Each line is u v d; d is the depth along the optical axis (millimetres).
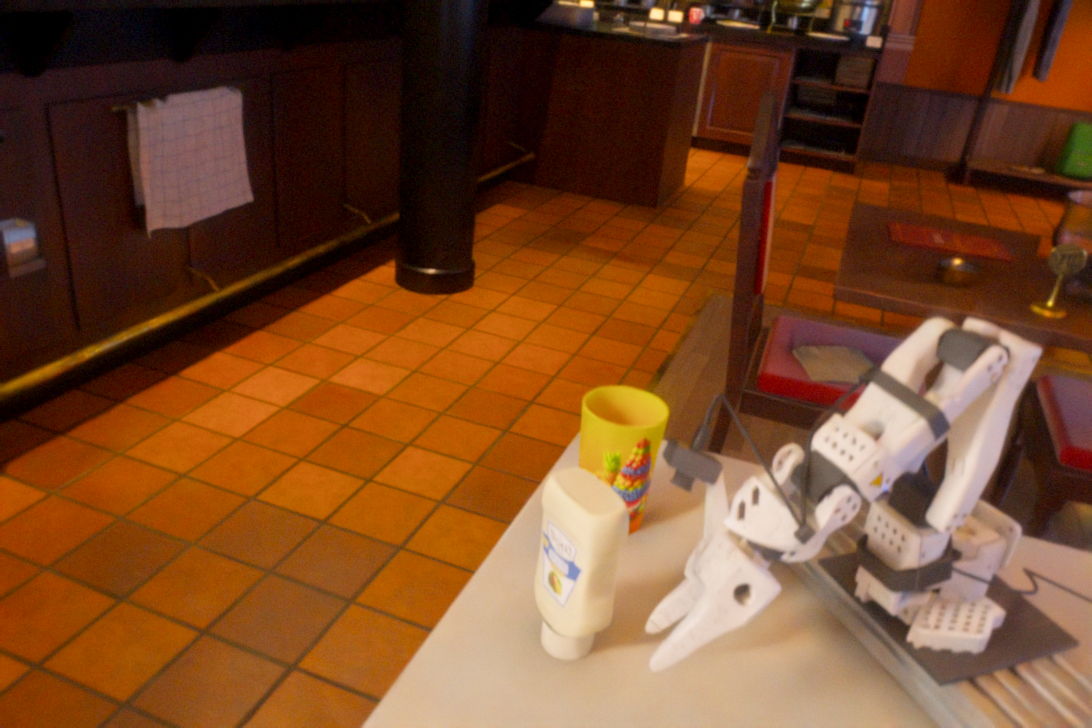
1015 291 1654
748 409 1909
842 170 6379
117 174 2350
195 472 2144
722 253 4253
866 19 6063
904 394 571
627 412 840
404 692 628
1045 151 6498
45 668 1550
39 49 1980
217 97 2568
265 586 1801
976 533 680
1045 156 6509
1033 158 6542
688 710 639
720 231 4612
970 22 6357
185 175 2511
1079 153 6111
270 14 2791
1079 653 736
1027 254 1911
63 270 2271
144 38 2339
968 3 6317
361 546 1949
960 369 571
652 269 3929
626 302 3509
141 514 1976
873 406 582
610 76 4717
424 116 3101
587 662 673
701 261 4103
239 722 1488
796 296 3784
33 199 2123
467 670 653
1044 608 787
